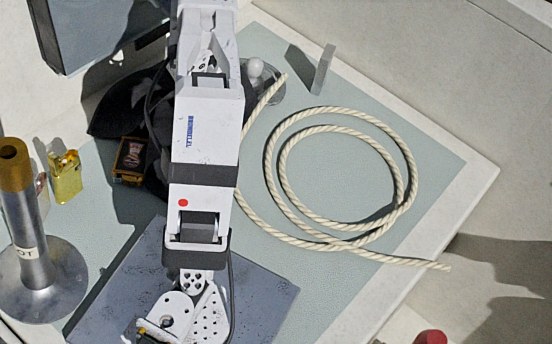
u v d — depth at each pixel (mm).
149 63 903
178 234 606
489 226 885
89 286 707
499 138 791
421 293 1081
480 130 807
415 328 1104
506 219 854
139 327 589
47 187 733
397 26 814
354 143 827
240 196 768
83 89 853
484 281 951
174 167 543
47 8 692
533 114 734
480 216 888
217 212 585
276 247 738
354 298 704
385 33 835
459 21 741
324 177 796
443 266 724
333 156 815
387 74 872
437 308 1071
